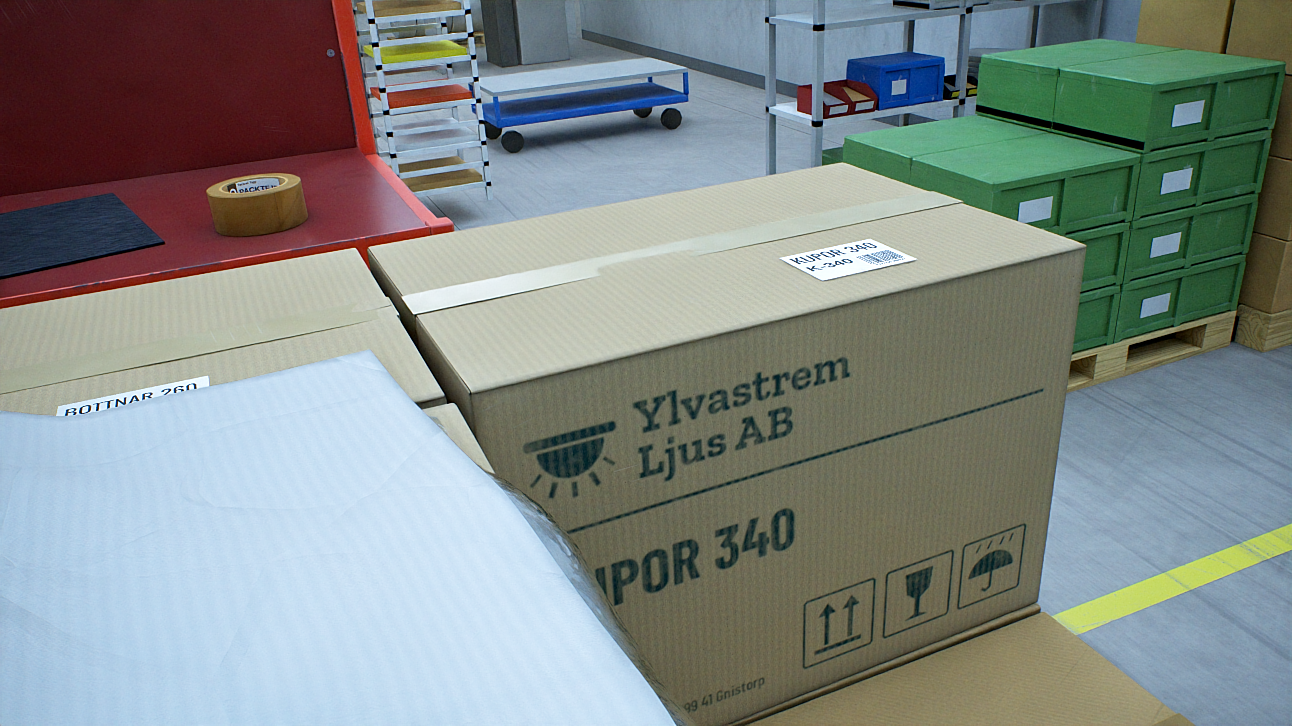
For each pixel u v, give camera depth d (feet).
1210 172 11.252
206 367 2.530
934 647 3.383
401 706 1.240
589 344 2.526
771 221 3.368
